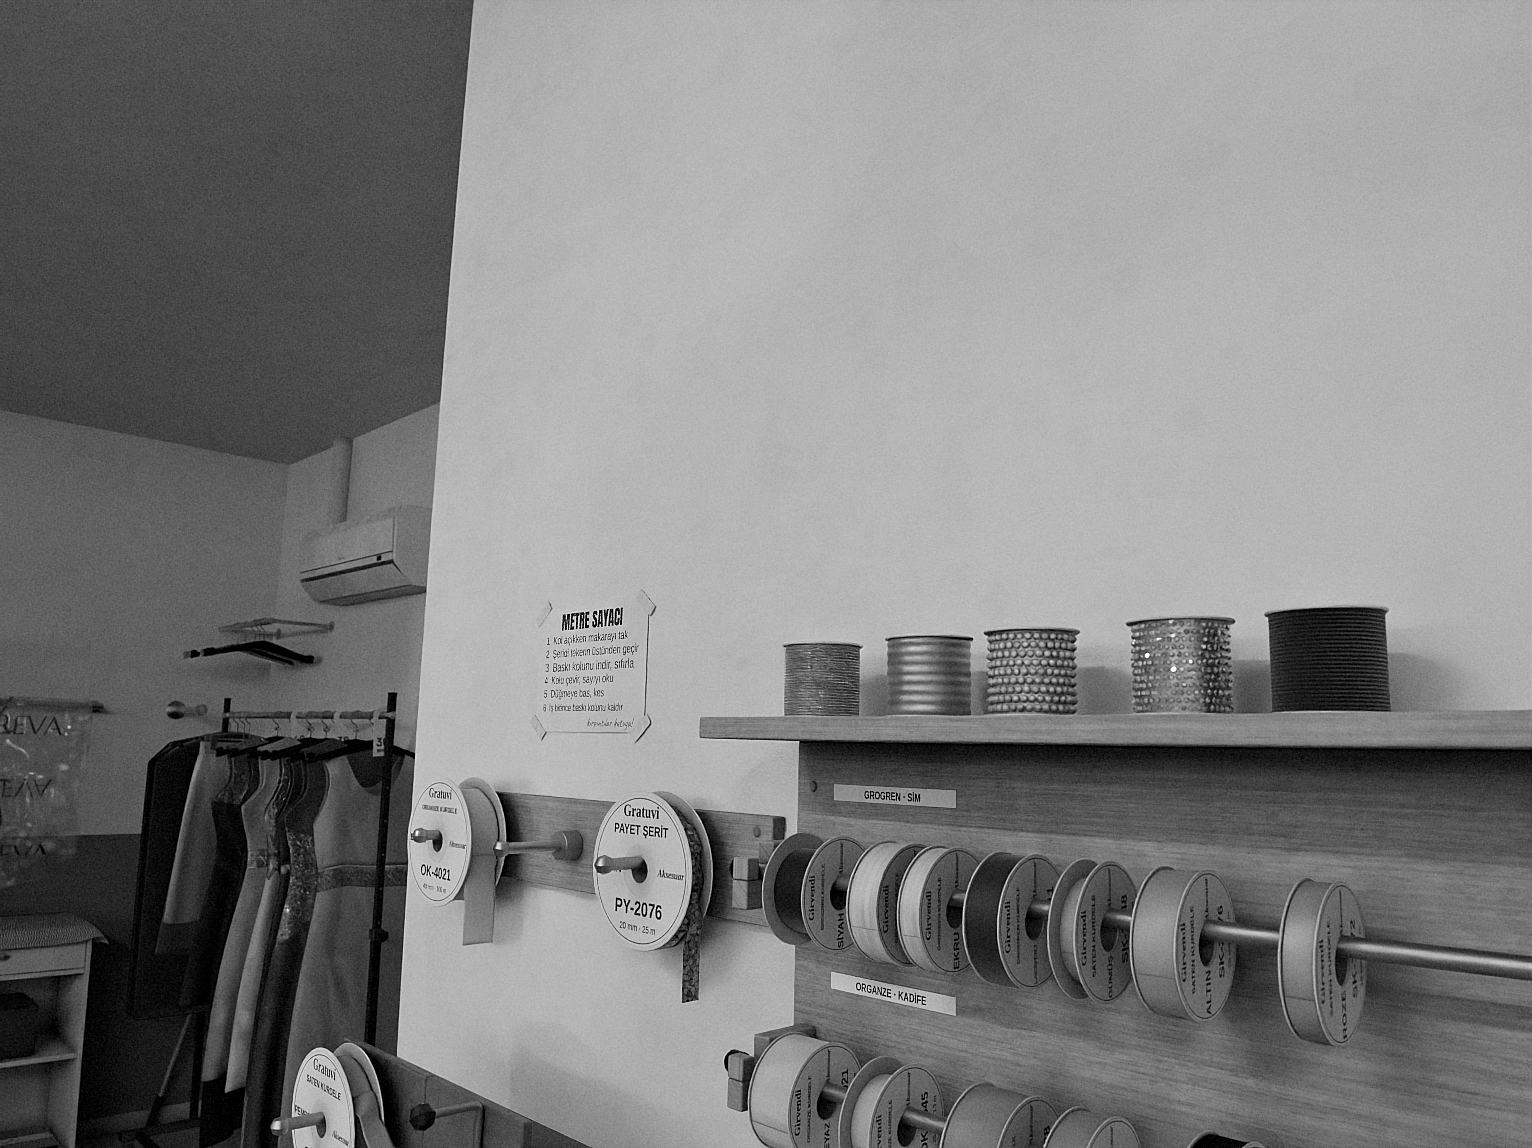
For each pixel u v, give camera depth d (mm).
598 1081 1169
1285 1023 676
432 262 2882
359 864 3305
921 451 966
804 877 831
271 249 2815
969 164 968
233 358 3646
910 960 768
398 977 3357
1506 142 664
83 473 4470
